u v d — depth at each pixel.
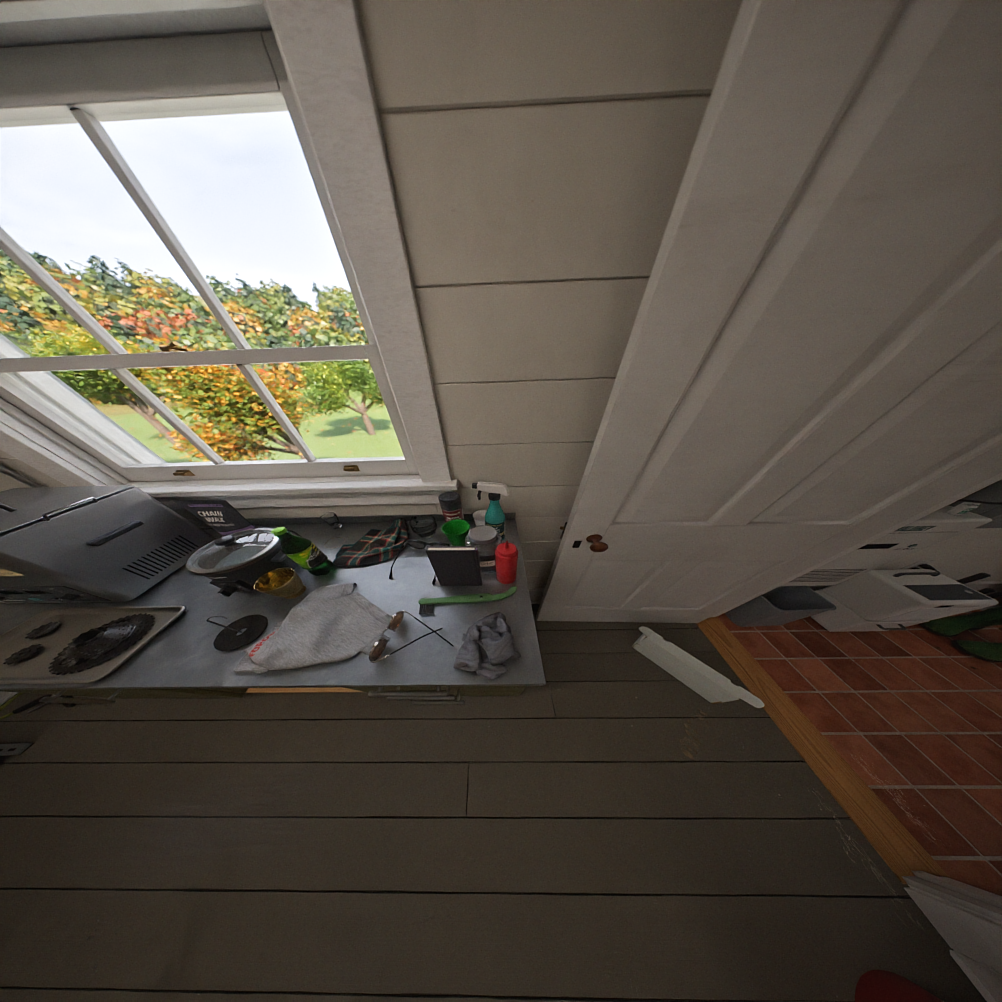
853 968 0.578
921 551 1.075
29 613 0.599
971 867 0.683
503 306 0.434
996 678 1.063
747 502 0.606
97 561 0.558
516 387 0.540
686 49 0.269
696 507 0.628
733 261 0.294
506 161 0.322
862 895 0.654
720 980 0.571
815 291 0.314
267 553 0.599
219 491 0.726
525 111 0.296
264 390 0.595
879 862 0.695
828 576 1.032
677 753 0.895
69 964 0.609
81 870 0.724
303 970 0.595
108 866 0.728
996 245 0.284
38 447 0.646
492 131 0.305
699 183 0.253
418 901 0.666
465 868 0.707
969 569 1.207
